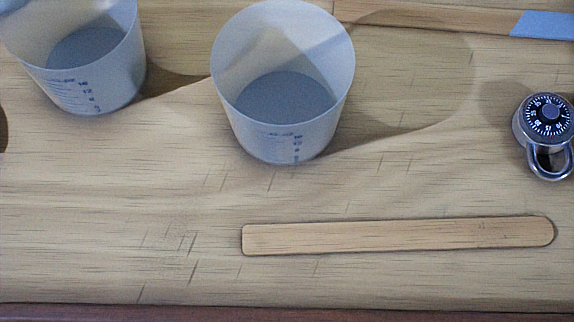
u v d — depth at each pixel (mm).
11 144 668
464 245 631
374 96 684
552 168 659
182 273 627
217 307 604
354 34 707
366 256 632
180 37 706
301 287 623
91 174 658
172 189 653
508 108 680
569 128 654
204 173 658
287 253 630
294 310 601
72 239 638
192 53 700
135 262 631
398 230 636
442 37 706
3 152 666
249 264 630
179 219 644
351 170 659
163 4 719
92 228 641
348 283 624
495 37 706
